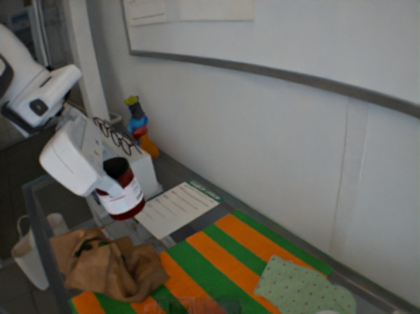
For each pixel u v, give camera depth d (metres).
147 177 0.723
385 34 0.276
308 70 0.394
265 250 0.545
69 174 0.326
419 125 0.295
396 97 0.298
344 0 0.298
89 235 0.507
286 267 0.496
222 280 0.497
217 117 0.640
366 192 0.402
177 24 0.596
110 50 1.000
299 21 0.367
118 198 0.429
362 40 0.305
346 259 0.482
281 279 0.475
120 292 0.467
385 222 0.387
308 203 0.516
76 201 2.521
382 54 0.292
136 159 0.697
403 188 0.345
